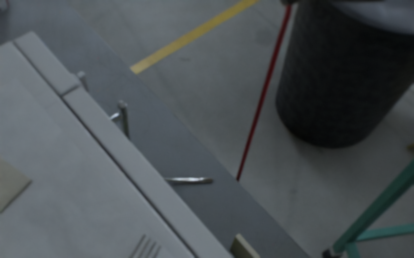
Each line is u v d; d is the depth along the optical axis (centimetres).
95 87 90.2
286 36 216.3
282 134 193.6
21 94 55.9
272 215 178.2
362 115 167.8
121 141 53.6
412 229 154.3
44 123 54.2
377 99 158.7
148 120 87.2
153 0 224.7
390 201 124.9
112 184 51.1
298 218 177.8
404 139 193.5
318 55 151.4
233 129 194.3
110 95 89.4
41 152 52.6
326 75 155.1
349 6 128.6
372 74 146.3
